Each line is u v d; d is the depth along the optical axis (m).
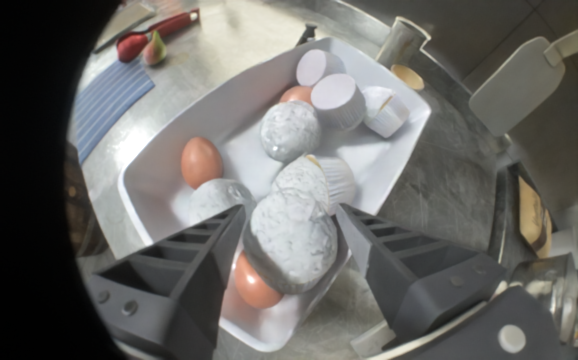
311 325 0.146
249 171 0.174
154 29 0.145
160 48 0.149
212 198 0.092
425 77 0.394
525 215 0.318
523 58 0.130
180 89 0.176
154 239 0.076
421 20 0.307
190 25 0.221
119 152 0.112
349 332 0.154
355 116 0.188
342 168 0.154
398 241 0.068
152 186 0.105
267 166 0.184
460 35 0.287
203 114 0.135
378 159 0.231
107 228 0.081
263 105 0.202
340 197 0.148
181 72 0.184
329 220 0.101
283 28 0.302
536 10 0.141
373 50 0.374
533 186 0.393
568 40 0.071
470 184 0.314
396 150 0.214
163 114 0.156
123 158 0.114
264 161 0.184
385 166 0.201
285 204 0.082
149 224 0.079
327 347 0.140
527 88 0.148
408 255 0.056
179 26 0.194
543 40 0.100
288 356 0.123
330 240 0.092
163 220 0.099
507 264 0.284
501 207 0.365
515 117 0.178
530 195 0.344
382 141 0.252
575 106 0.201
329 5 0.350
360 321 0.163
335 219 0.183
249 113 0.190
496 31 0.232
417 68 0.387
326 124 0.197
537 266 0.235
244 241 0.086
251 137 0.188
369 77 0.246
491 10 0.204
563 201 0.354
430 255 0.060
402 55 0.287
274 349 0.079
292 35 0.300
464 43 0.295
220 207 0.094
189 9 0.238
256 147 0.186
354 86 0.170
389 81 0.237
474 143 0.380
